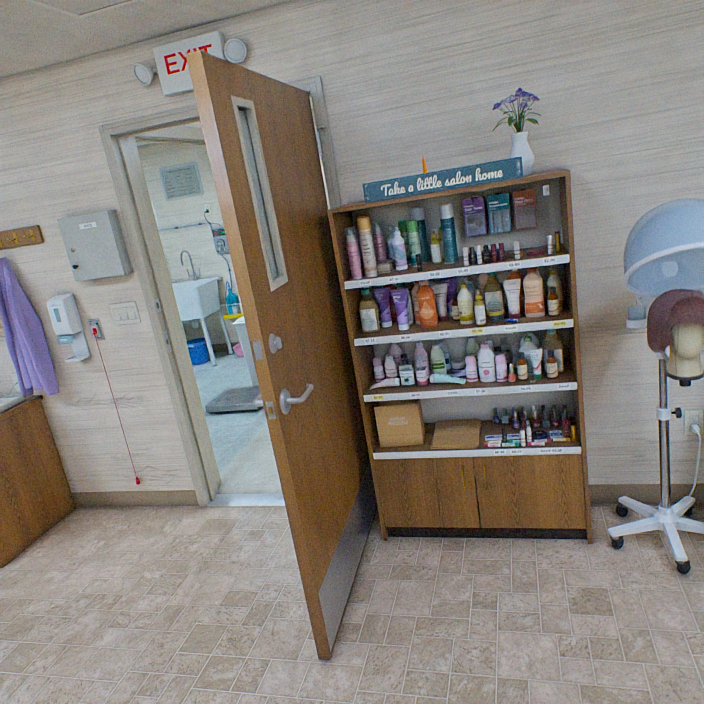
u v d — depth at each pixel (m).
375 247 2.599
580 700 1.822
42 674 2.315
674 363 1.913
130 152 2.968
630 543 2.478
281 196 2.076
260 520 3.134
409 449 2.621
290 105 2.269
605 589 2.249
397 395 2.533
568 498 2.478
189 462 3.314
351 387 2.760
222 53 2.542
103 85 2.772
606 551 2.453
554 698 1.843
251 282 1.754
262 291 1.829
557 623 2.127
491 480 2.542
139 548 3.070
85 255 2.995
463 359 2.722
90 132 2.862
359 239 2.612
